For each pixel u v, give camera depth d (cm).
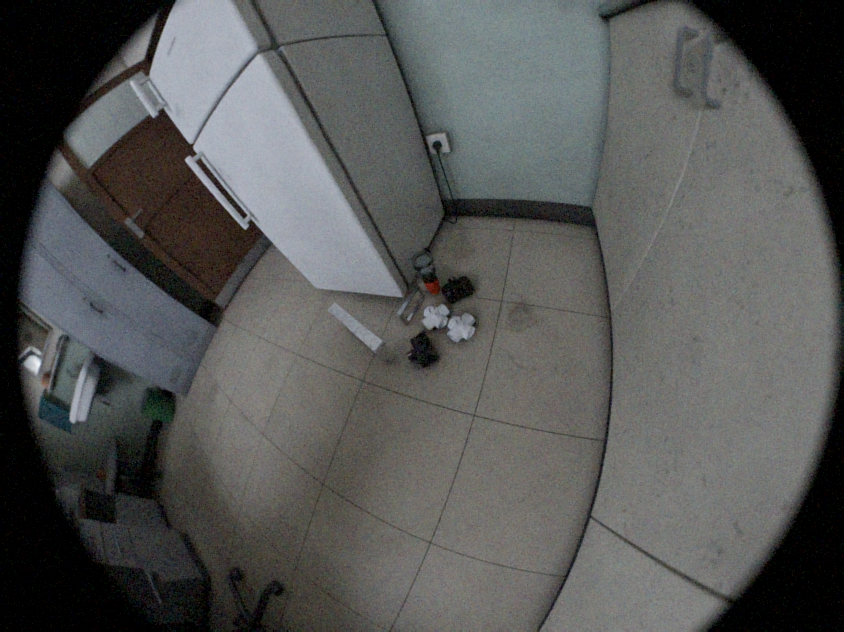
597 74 32.6
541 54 34.8
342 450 65.3
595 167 61.4
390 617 32.2
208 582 34.3
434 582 38.0
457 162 83.1
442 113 64.9
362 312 92.9
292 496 59.5
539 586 30.7
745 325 9.5
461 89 54.4
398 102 55.4
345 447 65.7
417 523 48.9
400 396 70.3
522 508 44.7
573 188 73.5
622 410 36.6
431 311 75.8
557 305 70.8
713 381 13.6
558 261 79.4
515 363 65.6
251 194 53.1
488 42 36.5
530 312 72.5
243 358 103.4
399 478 57.0
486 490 49.8
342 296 101.7
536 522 41.5
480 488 50.5
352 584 40.0
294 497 59.2
